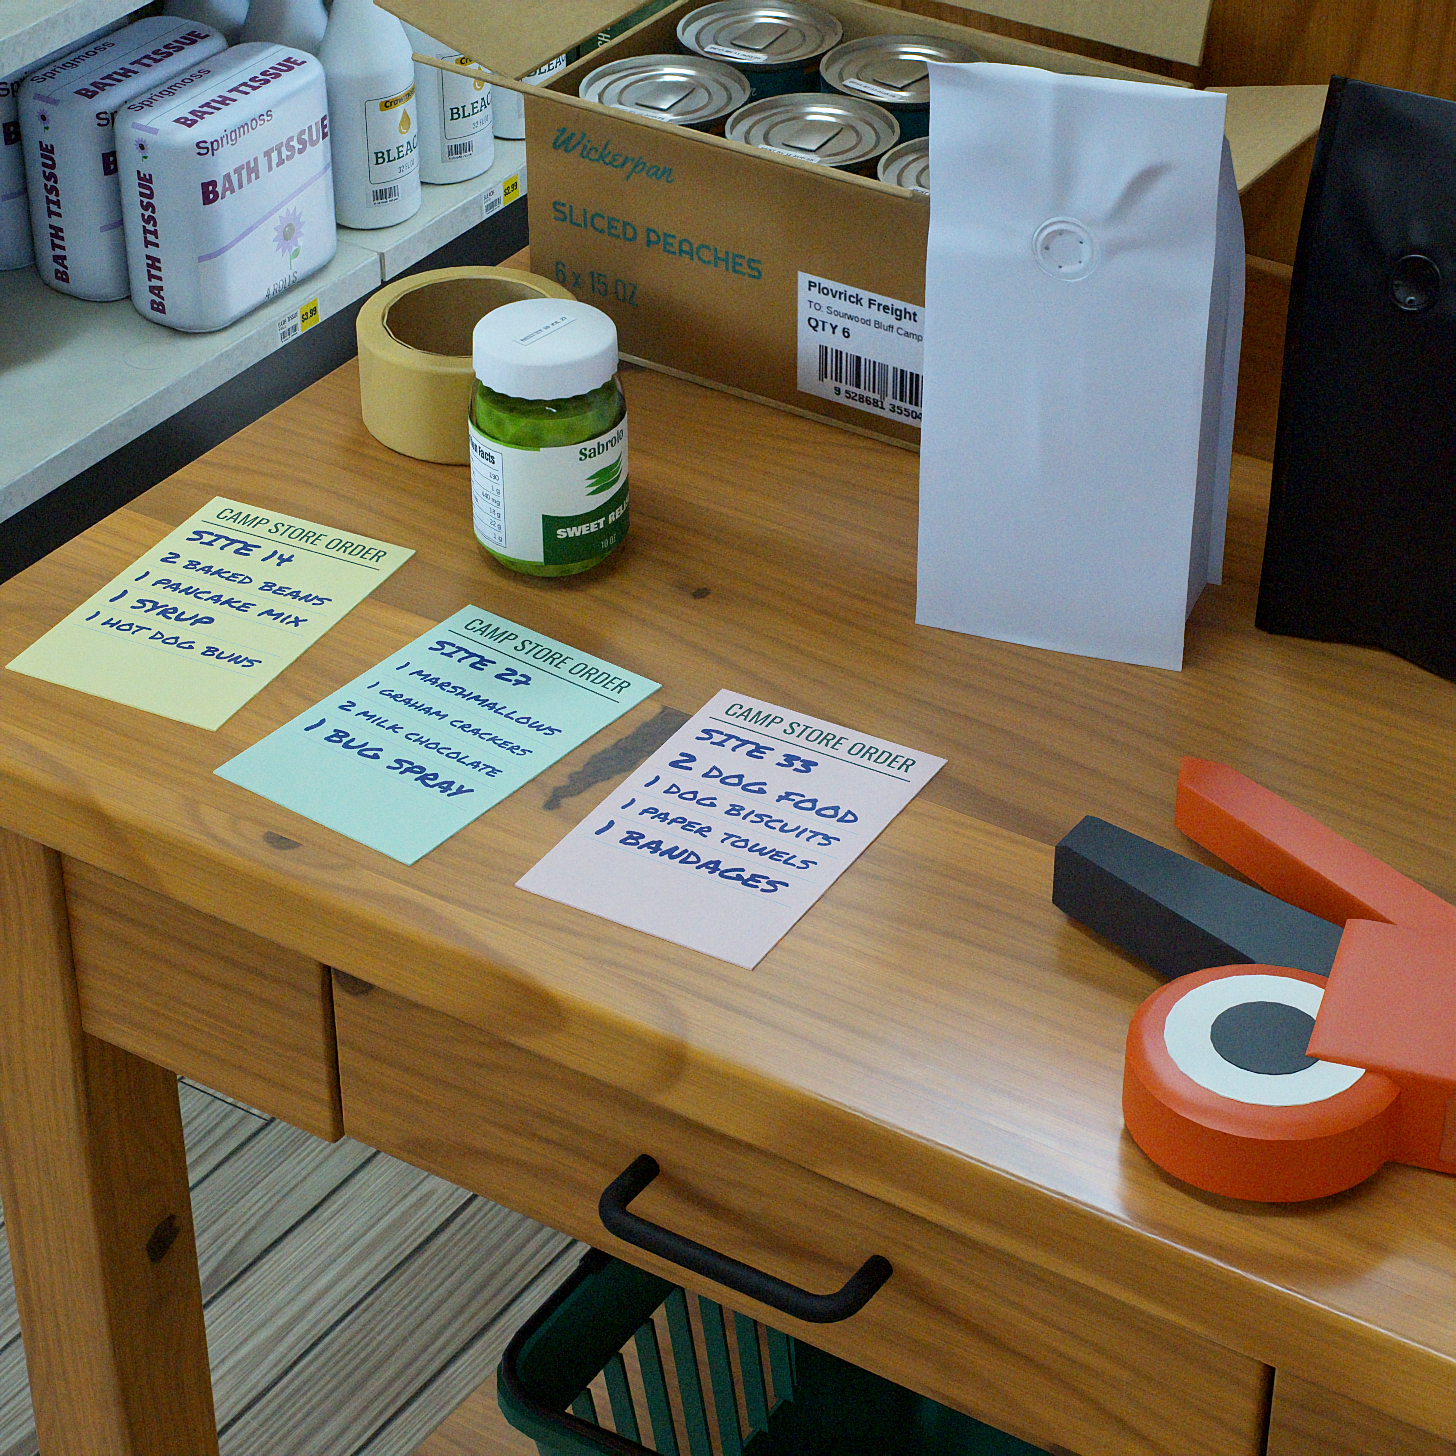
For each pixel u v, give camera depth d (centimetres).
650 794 138.5
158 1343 163.9
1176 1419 125.8
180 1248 163.0
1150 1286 119.0
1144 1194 119.8
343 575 151.6
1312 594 145.7
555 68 355.7
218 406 328.8
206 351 322.2
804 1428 197.7
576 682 144.9
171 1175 160.6
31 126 321.6
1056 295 138.1
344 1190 249.7
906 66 166.8
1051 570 145.0
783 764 140.1
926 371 142.2
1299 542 145.3
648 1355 182.9
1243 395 164.3
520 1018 130.4
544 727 142.2
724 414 163.0
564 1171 138.1
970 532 145.3
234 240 321.4
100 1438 165.3
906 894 133.4
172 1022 147.7
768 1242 133.5
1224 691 144.4
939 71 134.6
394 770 139.8
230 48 328.0
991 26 178.6
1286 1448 123.5
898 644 147.3
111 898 146.0
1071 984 129.0
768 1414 193.5
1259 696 144.1
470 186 349.5
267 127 320.5
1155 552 142.9
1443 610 142.9
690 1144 133.3
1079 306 138.1
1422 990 121.8
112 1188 157.1
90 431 310.5
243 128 317.7
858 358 159.4
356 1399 233.1
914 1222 128.5
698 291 162.6
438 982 132.1
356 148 336.7
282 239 327.3
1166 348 137.9
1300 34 169.3
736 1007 127.9
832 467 159.1
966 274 139.1
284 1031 143.8
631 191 162.0
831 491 157.4
